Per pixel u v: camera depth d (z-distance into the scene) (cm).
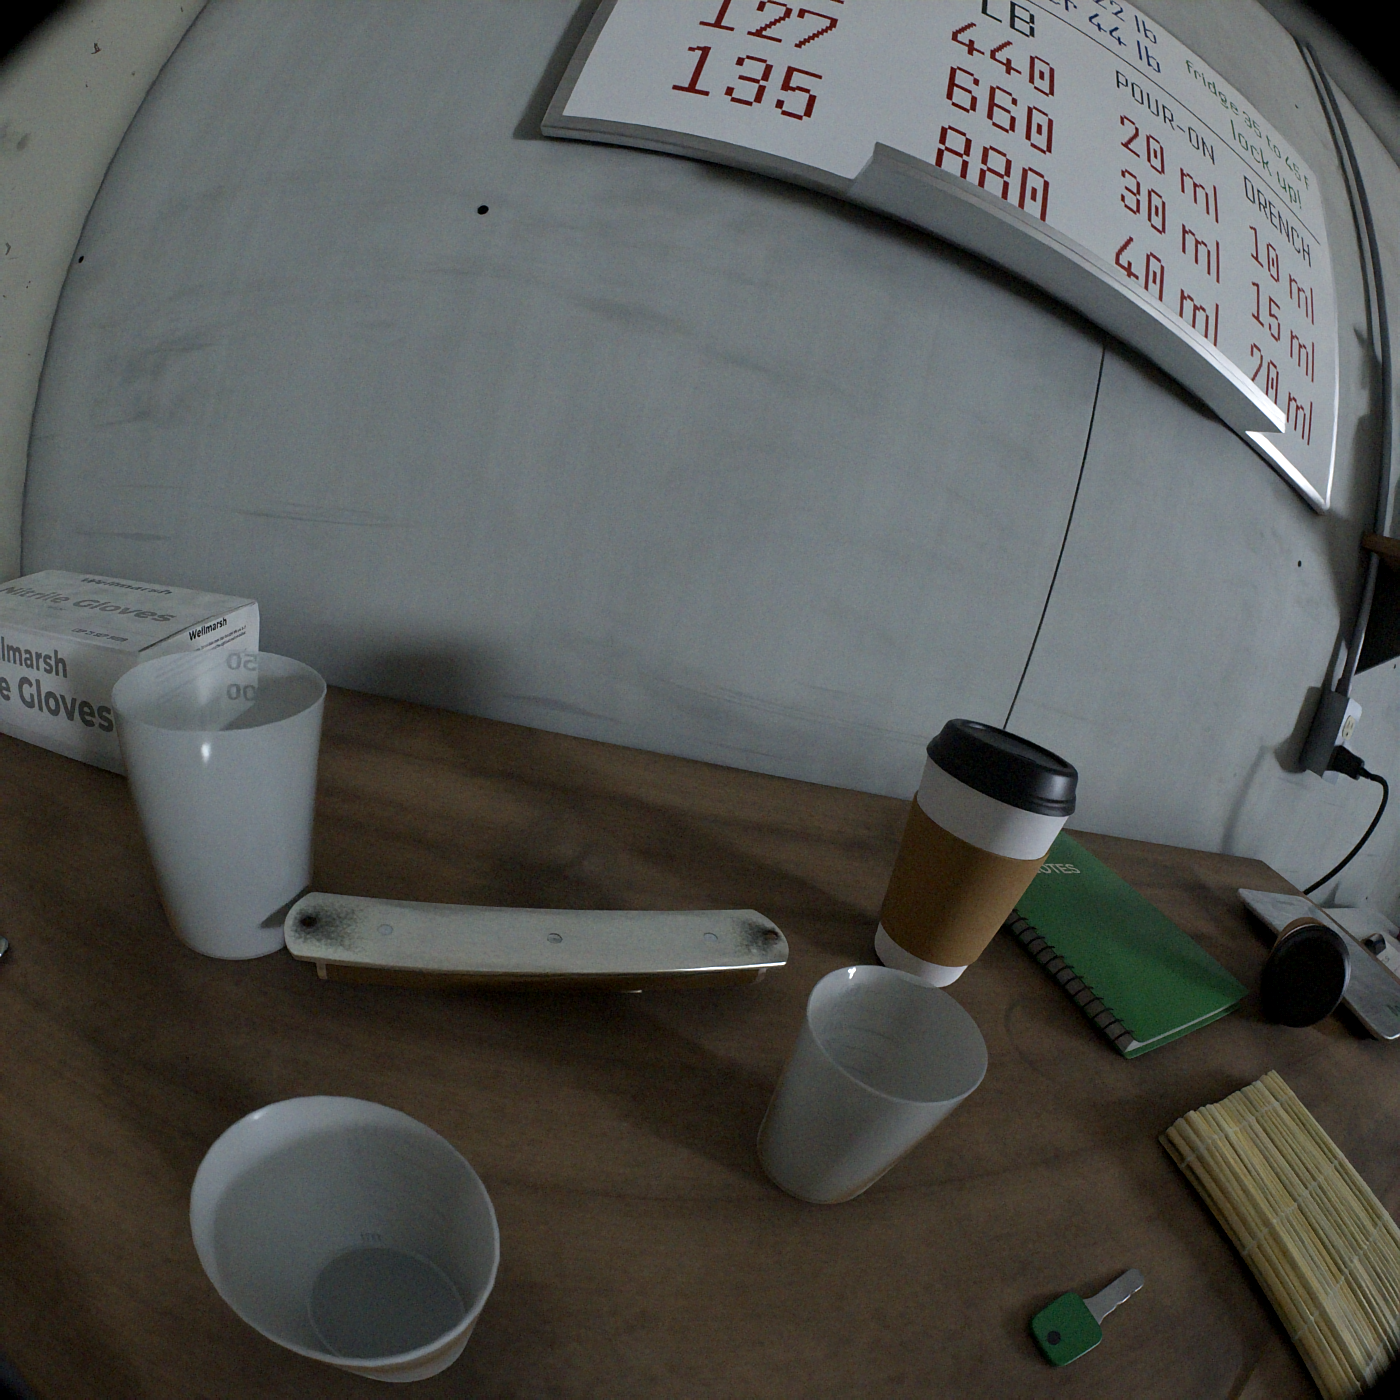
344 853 22.9
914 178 24.2
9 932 11.0
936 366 34.6
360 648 38.6
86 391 28.3
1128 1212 12.4
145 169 21.2
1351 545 40.3
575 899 24.7
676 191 29.6
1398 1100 13.2
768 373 34.5
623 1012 19.4
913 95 25.2
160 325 27.9
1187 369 30.9
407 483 35.2
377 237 28.7
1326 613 43.0
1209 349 27.5
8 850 13.8
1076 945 26.8
